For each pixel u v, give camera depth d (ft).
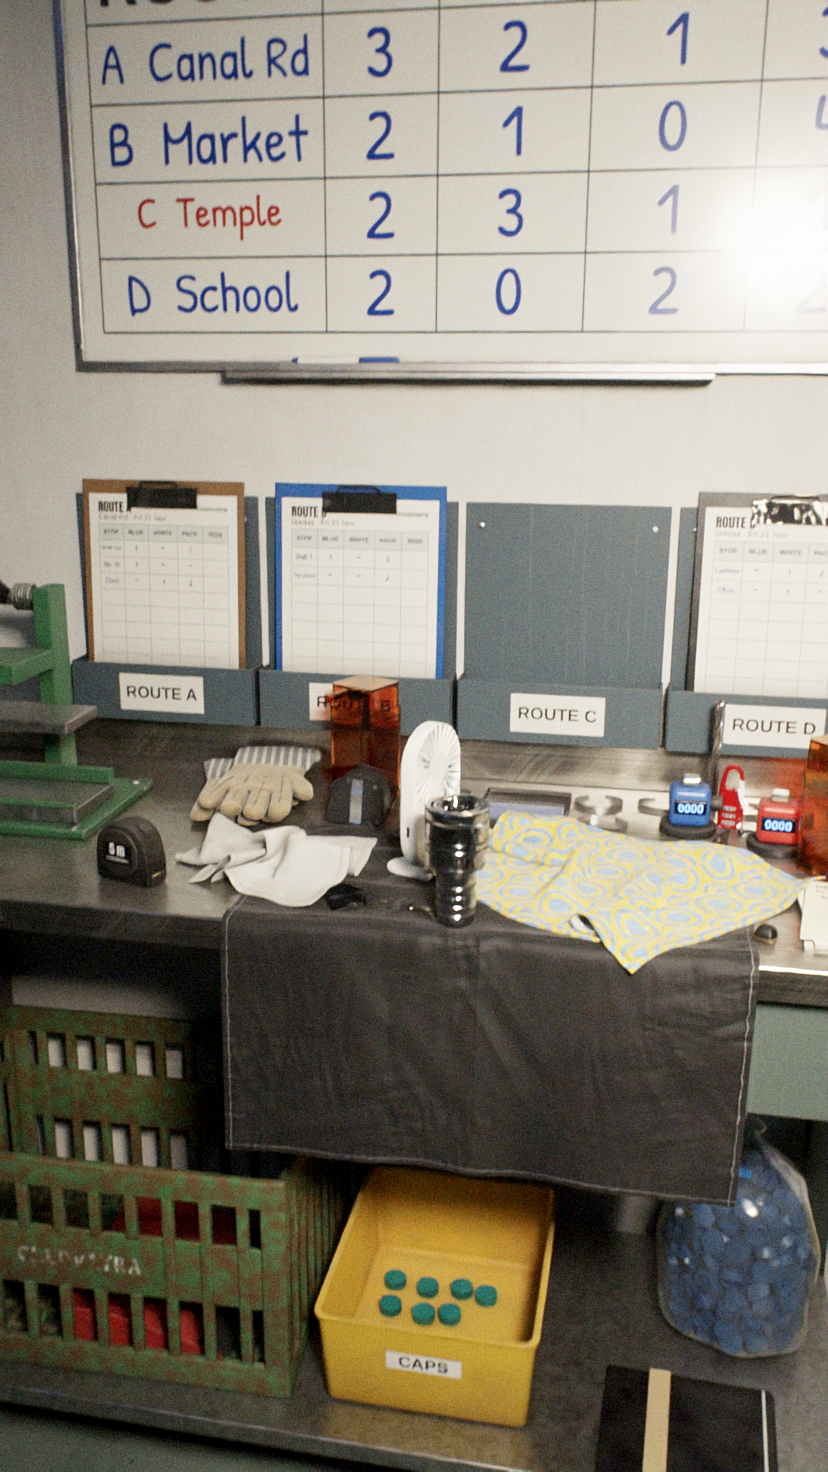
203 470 5.502
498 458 5.240
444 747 4.396
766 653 5.169
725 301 4.863
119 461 5.566
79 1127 6.217
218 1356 5.064
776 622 5.137
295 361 5.153
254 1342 5.311
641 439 5.109
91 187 5.221
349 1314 5.341
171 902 4.248
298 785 5.132
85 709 5.015
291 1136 4.274
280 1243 4.824
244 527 5.500
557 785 5.504
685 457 5.094
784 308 4.829
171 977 6.220
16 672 4.860
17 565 5.795
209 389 5.402
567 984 3.921
